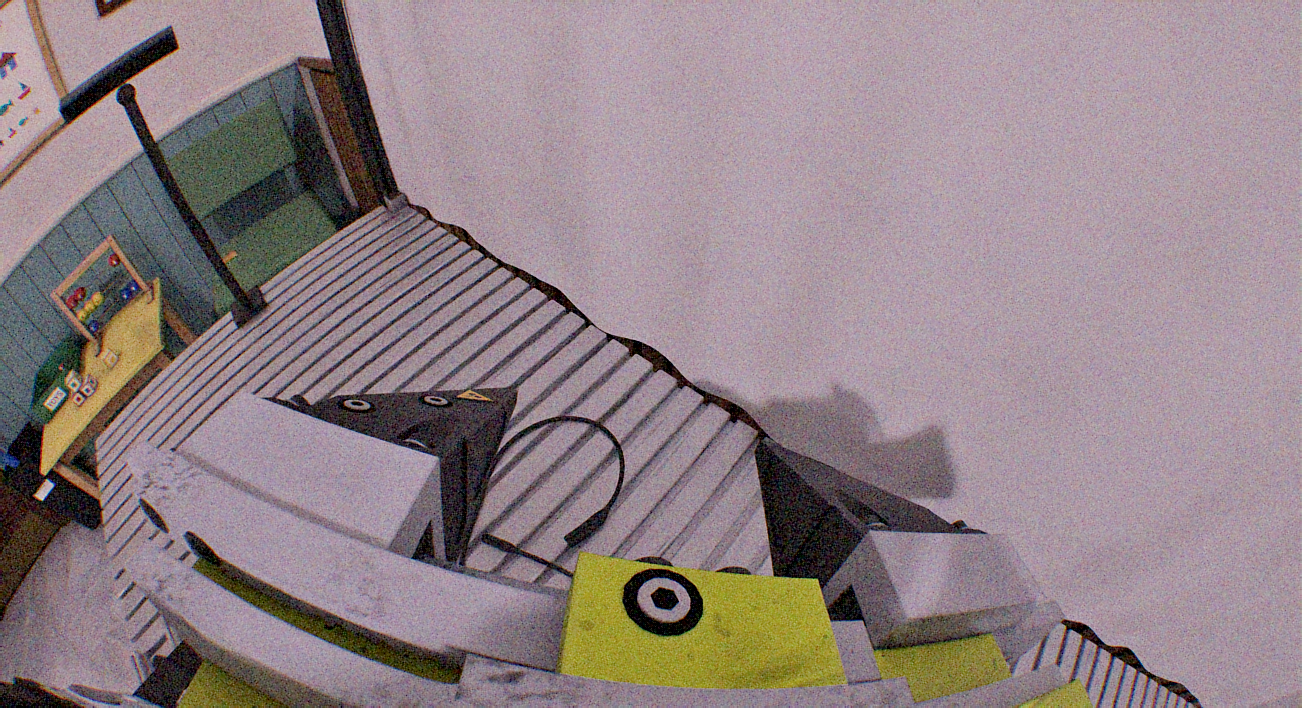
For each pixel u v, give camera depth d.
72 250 0.655
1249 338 0.077
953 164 0.172
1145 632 0.180
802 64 0.198
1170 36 0.059
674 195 0.328
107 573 0.726
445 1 0.320
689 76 0.250
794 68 0.202
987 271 0.195
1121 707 0.170
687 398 0.447
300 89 1.125
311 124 1.235
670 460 0.405
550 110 0.344
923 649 0.055
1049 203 0.150
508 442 0.410
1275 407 0.069
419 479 0.060
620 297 0.450
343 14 0.428
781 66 0.204
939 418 0.276
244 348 0.487
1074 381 0.179
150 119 0.735
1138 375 0.142
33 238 0.498
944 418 0.272
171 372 0.456
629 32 0.248
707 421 0.430
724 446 0.413
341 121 1.125
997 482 0.255
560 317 0.527
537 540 0.355
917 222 0.204
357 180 1.363
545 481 0.403
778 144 0.240
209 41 0.765
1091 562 0.223
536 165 0.416
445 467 0.070
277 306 0.537
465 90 0.394
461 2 0.313
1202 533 0.122
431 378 0.461
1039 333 0.188
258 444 0.054
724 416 0.434
